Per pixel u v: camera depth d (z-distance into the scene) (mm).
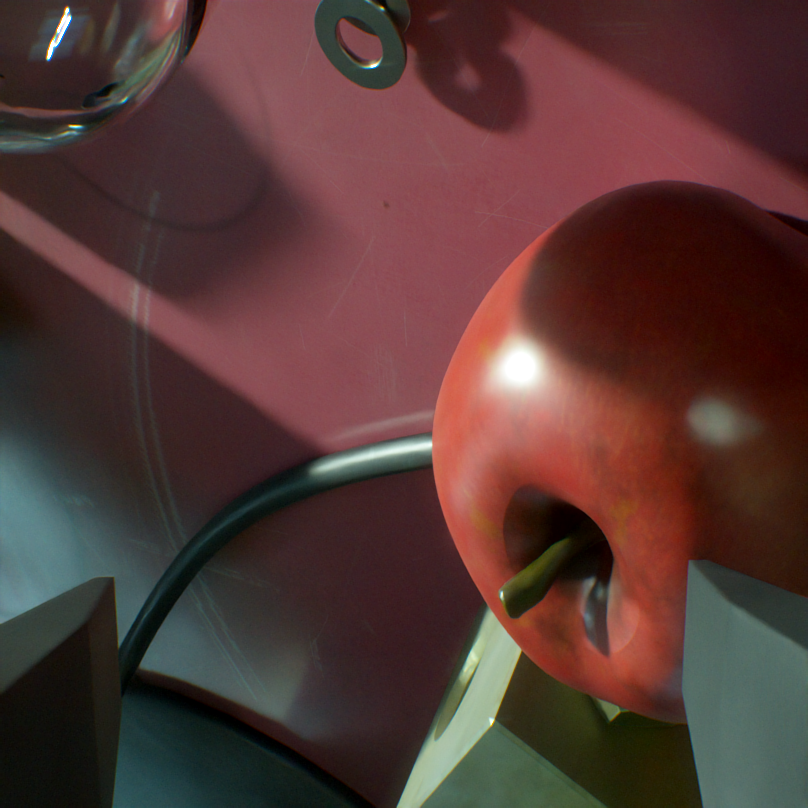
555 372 266
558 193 322
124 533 474
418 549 414
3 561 518
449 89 318
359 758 492
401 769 485
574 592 284
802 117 286
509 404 272
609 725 344
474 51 310
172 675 513
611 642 279
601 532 282
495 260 341
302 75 334
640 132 304
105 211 389
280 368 395
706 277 269
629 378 262
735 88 289
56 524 489
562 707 342
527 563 284
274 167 354
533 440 269
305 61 331
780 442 261
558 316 268
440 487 290
